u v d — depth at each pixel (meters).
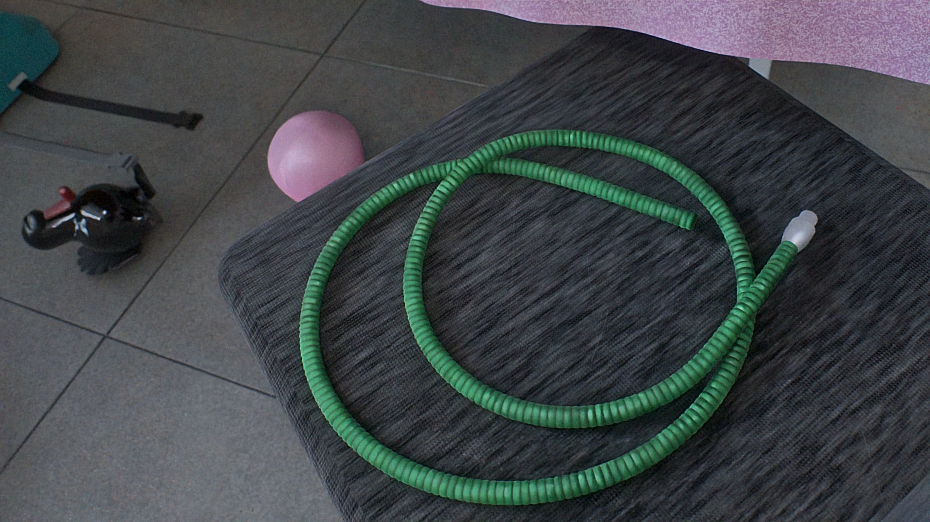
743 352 0.461
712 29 0.480
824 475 0.423
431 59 1.372
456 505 0.433
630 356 0.479
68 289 1.133
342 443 0.463
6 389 1.037
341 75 1.370
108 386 1.024
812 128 0.581
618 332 0.491
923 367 0.455
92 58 1.476
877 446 0.430
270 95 1.356
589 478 0.423
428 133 0.619
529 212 0.559
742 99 0.607
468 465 0.447
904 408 0.441
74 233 1.079
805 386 0.456
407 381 0.484
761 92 0.610
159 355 1.048
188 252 1.153
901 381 0.451
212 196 1.219
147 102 1.379
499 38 1.389
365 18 1.467
